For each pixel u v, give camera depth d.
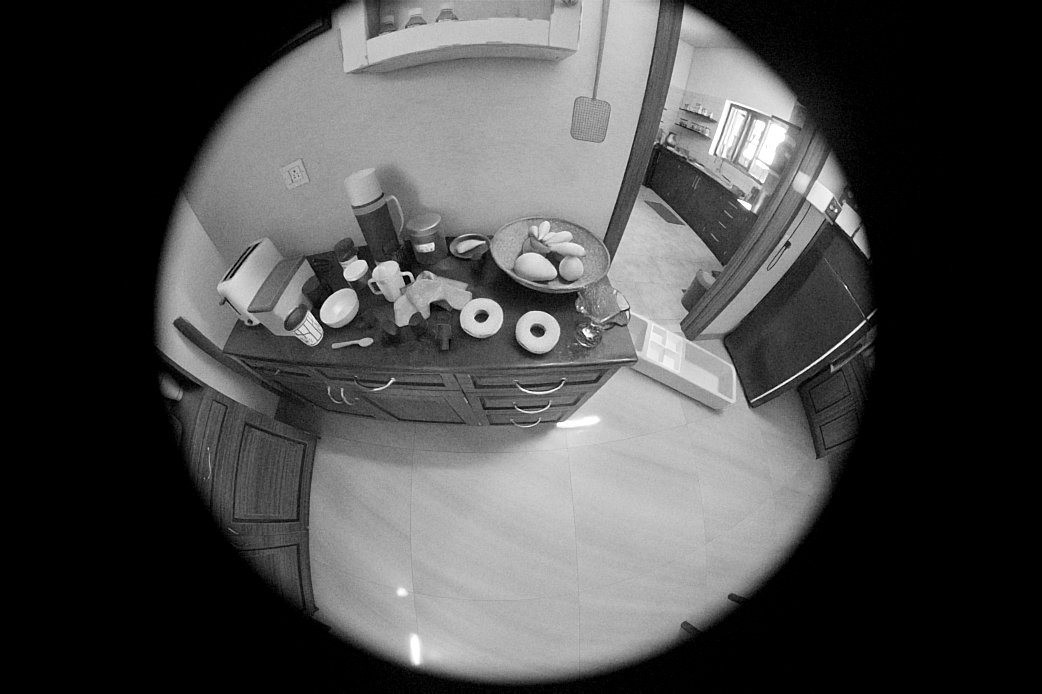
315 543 0.584
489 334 0.480
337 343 0.461
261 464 0.490
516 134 0.478
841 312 0.416
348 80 0.274
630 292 1.719
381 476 0.907
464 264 0.634
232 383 0.620
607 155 0.518
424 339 0.486
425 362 0.454
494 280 0.598
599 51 0.276
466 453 1.027
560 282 0.600
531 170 0.566
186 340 0.342
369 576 0.557
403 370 0.452
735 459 0.916
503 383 0.568
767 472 0.798
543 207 0.667
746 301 1.088
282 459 0.623
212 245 0.466
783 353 0.854
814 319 0.616
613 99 0.382
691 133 2.423
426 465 0.973
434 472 0.956
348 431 1.019
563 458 1.026
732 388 1.042
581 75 0.339
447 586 0.602
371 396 0.672
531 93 0.387
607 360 0.471
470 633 0.431
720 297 1.117
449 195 0.614
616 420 1.139
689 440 1.038
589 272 0.596
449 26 0.168
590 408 1.183
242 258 0.402
